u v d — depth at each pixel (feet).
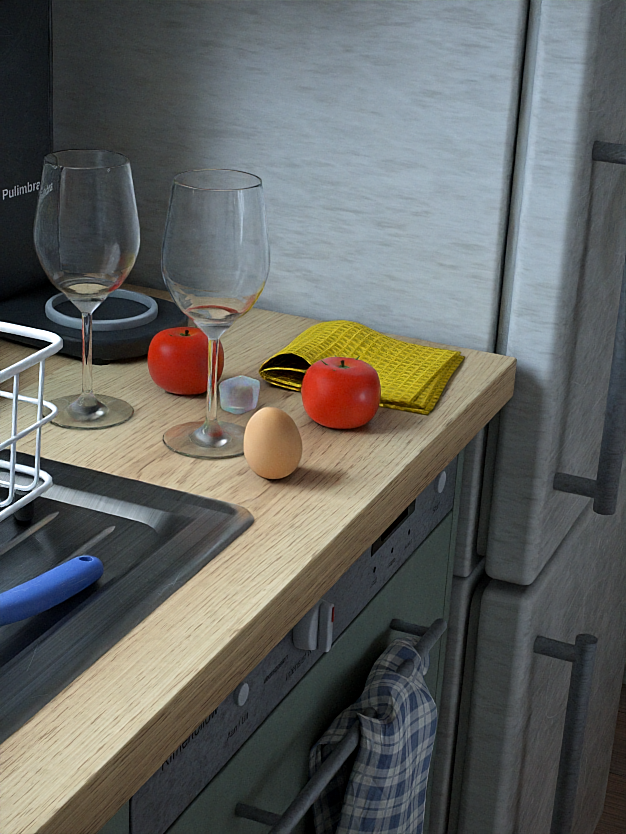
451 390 4.408
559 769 5.292
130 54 4.924
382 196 4.734
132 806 3.134
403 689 4.105
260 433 3.698
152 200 5.065
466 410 4.295
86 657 2.977
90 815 2.663
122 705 2.853
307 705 3.974
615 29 4.523
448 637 5.151
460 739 5.311
